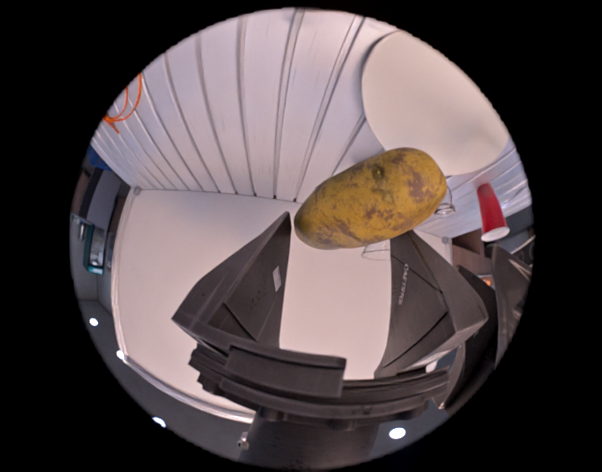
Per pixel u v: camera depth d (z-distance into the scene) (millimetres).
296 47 70
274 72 107
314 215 74
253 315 63
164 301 322
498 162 83
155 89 66
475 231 889
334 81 122
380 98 114
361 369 369
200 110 149
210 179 353
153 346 265
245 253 67
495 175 115
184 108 134
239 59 83
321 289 411
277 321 87
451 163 163
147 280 321
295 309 389
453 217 352
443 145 144
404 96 101
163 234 365
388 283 447
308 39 57
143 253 335
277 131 223
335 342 382
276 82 123
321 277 418
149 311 298
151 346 262
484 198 165
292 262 415
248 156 288
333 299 410
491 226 146
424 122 125
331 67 96
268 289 76
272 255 80
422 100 94
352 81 110
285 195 420
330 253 437
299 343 368
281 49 72
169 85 76
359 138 204
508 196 120
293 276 407
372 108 130
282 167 304
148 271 328
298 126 198
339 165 278
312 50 74
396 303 72
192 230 386
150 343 265
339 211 62
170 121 148
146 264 331
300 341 370
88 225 876
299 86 129
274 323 83
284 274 96
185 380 260
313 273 417
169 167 280
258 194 425
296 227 103
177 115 142
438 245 528
